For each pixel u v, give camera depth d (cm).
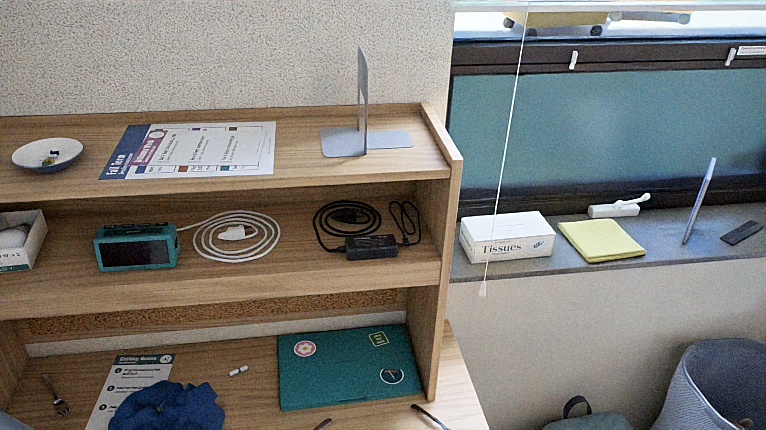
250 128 113.0
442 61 118.6
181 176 96.5
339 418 129.2
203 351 144.5
